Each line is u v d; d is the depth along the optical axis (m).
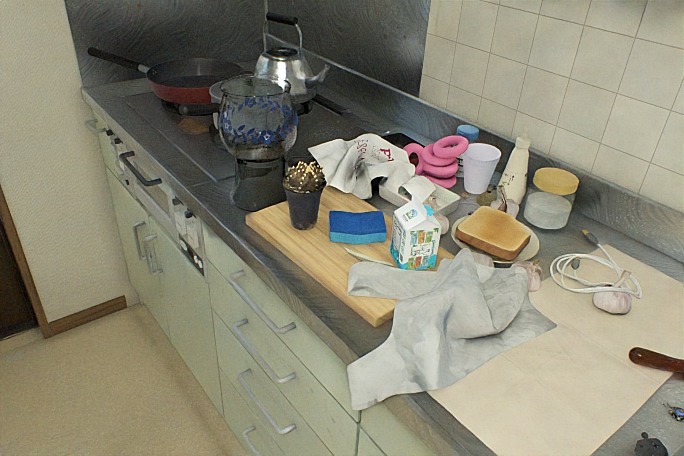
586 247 1.024
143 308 2.066
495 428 0.674
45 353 1.856
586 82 1.046
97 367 1.816
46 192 1.686
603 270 0.964
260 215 1.026
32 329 1.947
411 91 1.429
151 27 1.648
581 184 1.106
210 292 1.275
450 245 1.008
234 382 1.346
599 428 0.681
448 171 1.151
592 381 0.747
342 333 0.800
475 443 0.657
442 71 1.324
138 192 1.510
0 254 1.792
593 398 0.722
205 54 1.792
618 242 1.043
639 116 0.987
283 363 1.046
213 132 1.330
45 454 1.544
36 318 1.939
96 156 1.730
